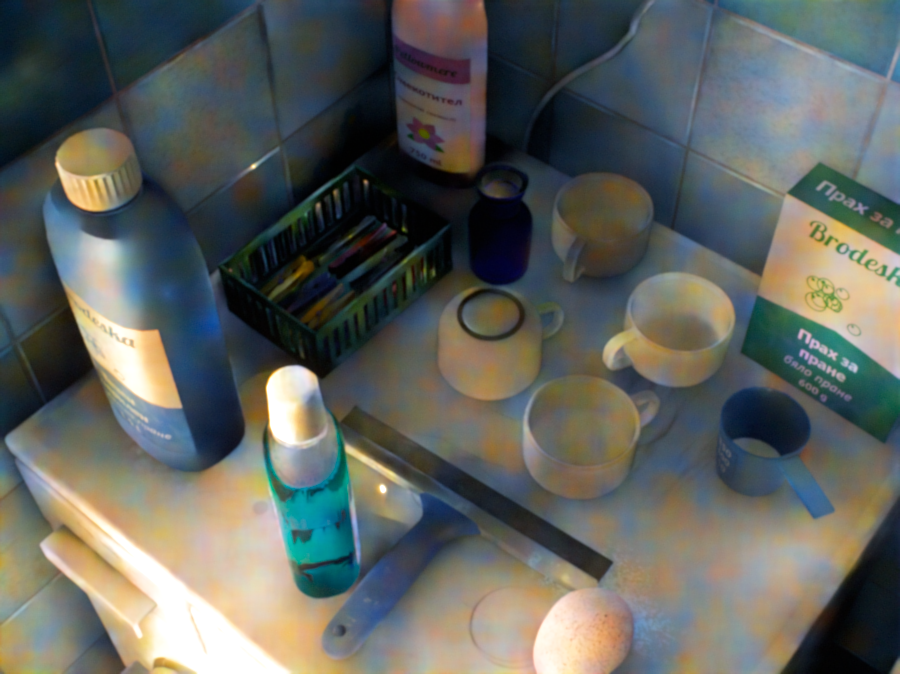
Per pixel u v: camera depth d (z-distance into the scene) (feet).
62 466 3.129
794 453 2.886
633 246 3.398
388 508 3.036
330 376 3.310
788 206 2.889
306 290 3.458
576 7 3.499
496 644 2.796
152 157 3.178
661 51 3.389
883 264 2.783
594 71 3.614
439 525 2.934
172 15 2.979
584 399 3.112
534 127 3.959
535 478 3.010
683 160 3.608
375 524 3.006
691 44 3.302
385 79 3.868
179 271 2.601
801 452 3.131
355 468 3.115
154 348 2.702
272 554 2.955
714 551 2.946
